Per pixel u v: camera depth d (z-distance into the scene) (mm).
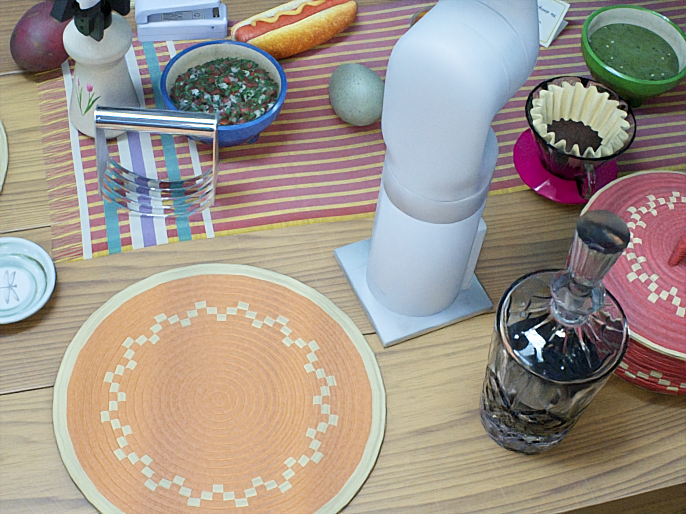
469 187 947
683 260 1033
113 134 1185
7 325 1059
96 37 1084
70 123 1208
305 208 1168
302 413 1027
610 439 1043
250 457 996
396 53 872
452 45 839
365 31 1329
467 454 1022
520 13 868
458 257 1034
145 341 1057
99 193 1111
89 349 1046
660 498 1040
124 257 1116
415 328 1087
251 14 1333
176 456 992
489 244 1164
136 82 1251
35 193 1153
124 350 1048
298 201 1172
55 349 1049
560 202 1190
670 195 1086
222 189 1173
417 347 1085
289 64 1286
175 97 1177
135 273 1106
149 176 1175
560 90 1190
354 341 1076
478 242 1058
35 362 1039
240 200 1167
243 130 1146
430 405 1049
